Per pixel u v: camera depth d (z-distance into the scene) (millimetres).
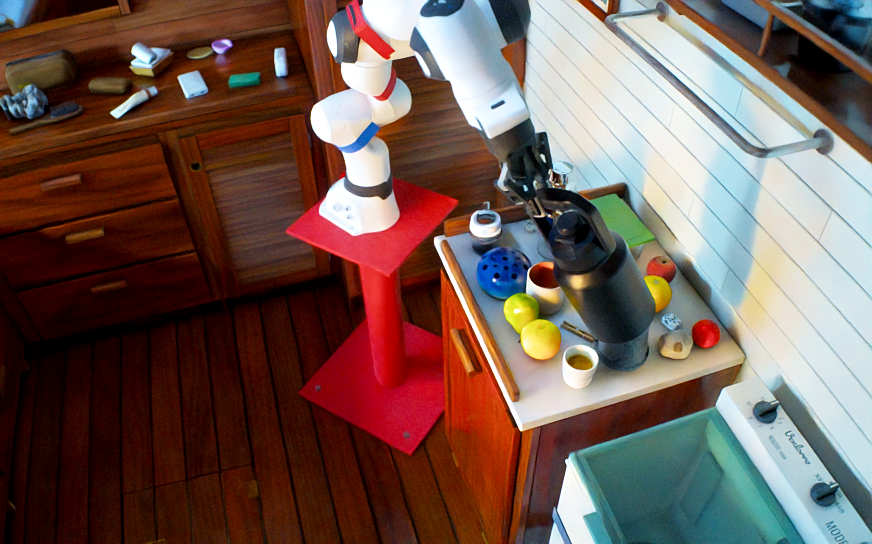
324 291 2723
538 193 1073
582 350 1302
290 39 2392
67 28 2203
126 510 2060
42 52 2227
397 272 2046
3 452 1997
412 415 2284
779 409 1182
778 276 1197
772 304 1230
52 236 2158
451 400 1920
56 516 2046
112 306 2421
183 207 2267
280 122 2147
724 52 1198
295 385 2400
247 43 2386
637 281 1144
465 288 1455
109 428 2280
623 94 1588
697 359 1338
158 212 2226
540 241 1529
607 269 1098
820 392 1143
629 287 1129
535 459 1353
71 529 2010
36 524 2018
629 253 1125
